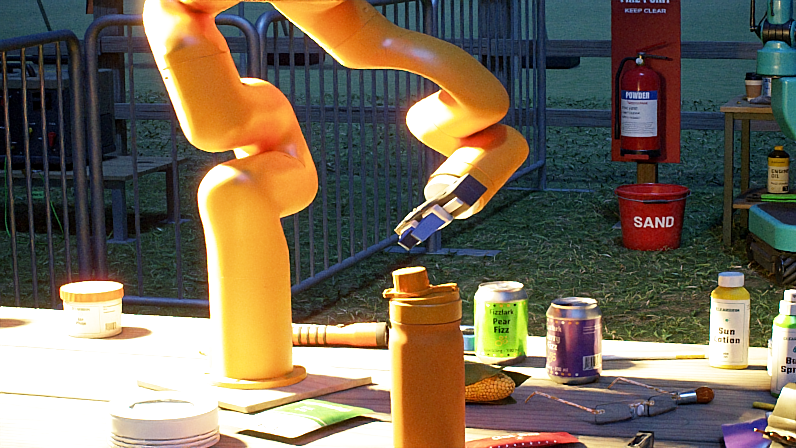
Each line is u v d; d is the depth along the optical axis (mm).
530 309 5855
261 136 2293
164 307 5901
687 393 2198
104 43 8972
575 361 2289
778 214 6307
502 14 8428
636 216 6811
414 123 2373
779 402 1906
